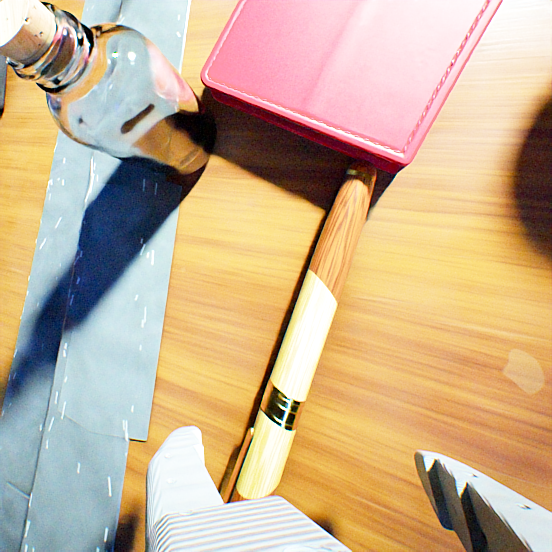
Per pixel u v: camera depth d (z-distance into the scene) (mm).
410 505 104
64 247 200
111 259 161
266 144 144
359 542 106
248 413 125
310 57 126
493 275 107
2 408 193
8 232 222
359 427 112
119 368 148
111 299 156
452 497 69
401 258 117
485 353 104
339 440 113
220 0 169
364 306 118
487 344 104
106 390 148
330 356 119
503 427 99
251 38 137
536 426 97
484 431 101
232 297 136
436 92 107
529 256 105
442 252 113
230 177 147
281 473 110
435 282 112
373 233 121
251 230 139
